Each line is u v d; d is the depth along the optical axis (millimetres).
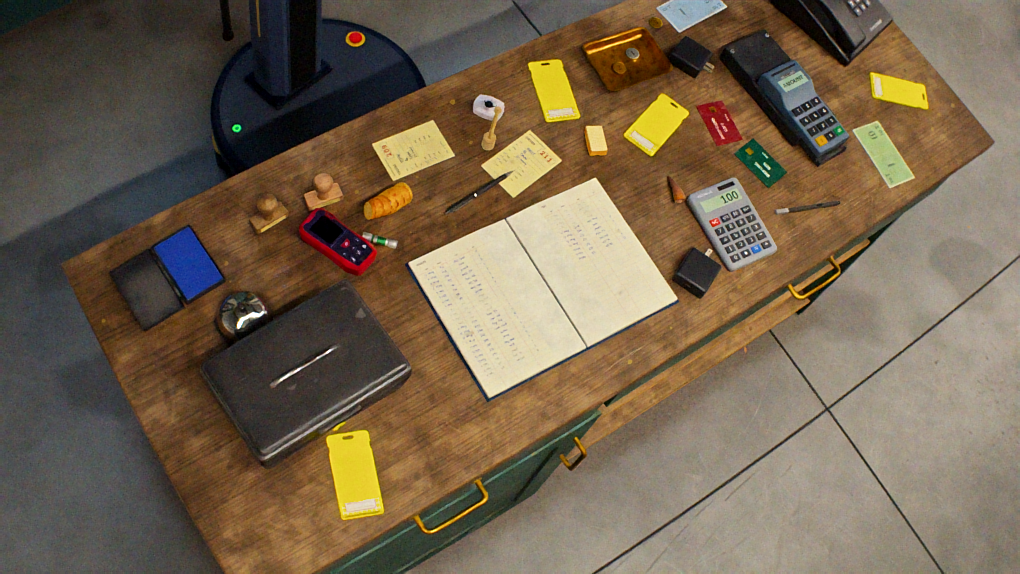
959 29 3282
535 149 1679
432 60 2846
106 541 2157
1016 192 3015
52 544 2128
